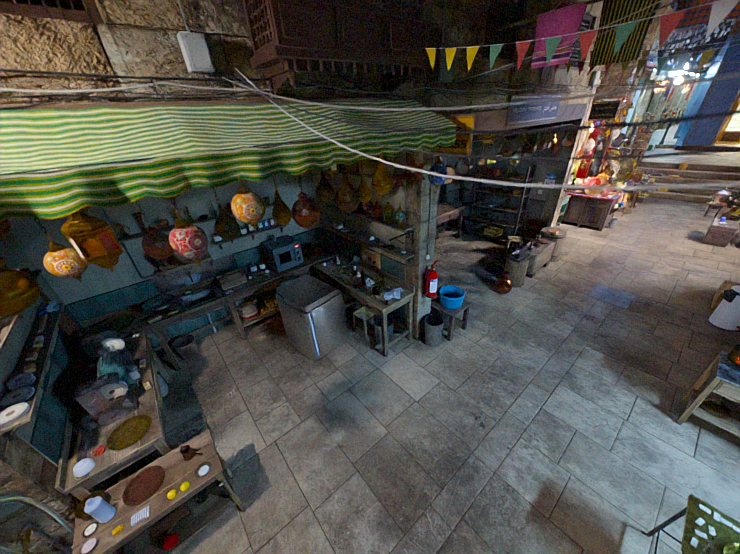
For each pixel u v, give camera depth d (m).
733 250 6.007
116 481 2.623
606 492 2.430
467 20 2.607
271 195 4.463
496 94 3.288
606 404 3.134
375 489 2.554
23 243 2.970
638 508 2.322
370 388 3.509
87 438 2.237
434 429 3.005
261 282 4.280
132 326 3.502
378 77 2.234
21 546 1.819
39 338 2.279
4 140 1.091
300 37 1.473
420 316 4.023
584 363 3.645
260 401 3.441
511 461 2.688
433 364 3.783
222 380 3.761
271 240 4.597
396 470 2.681
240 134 1.494
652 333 4.041
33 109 1.205
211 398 3.523
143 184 1.160
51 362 2.516
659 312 4.420
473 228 7.715
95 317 3.574
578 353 3.797
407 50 1.914
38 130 1.168
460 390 3.405
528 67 3.512
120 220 3.403
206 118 1.502
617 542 2.151
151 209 3.555
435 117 2.305
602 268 5.688
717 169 9.026
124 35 1.329
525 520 2.299
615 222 7.308
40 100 1.231
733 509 2.279
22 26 1.141
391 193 3.432
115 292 3.628
